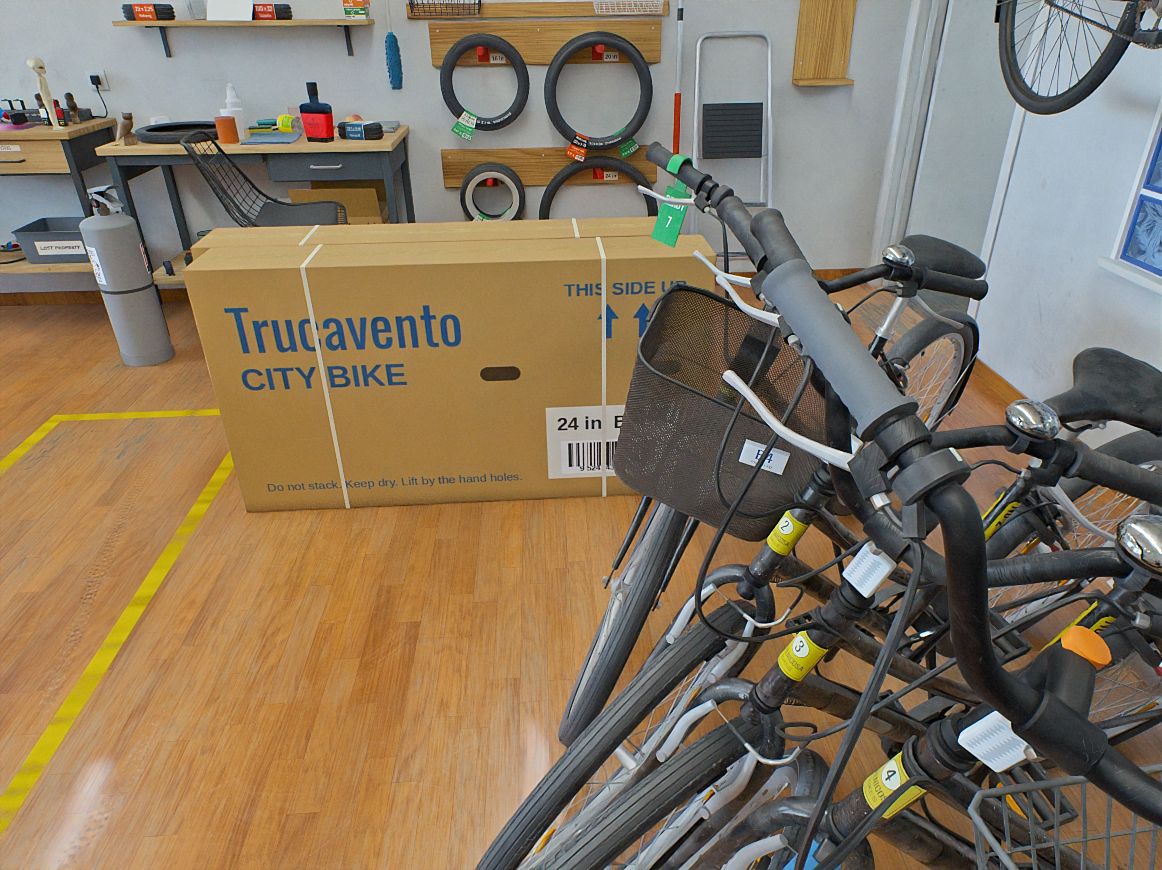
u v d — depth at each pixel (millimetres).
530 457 2437
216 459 2756
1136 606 1118
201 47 3648
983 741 574
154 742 1714
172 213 3986
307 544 2322
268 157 3390
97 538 2362
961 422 2931
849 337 503
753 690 943
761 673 1863
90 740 1722
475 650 1938
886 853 1475
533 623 2018
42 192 3903
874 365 495
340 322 2192
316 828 1531
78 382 3321
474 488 2478
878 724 1089
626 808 882
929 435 470
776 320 759
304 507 2470
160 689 1844
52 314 4037
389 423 2350
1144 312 2370
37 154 3418
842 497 738
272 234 2402
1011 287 3026
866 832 608
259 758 1673
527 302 2200
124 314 3343
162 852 1495
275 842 1508
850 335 504
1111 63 2022
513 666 1890
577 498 2517
